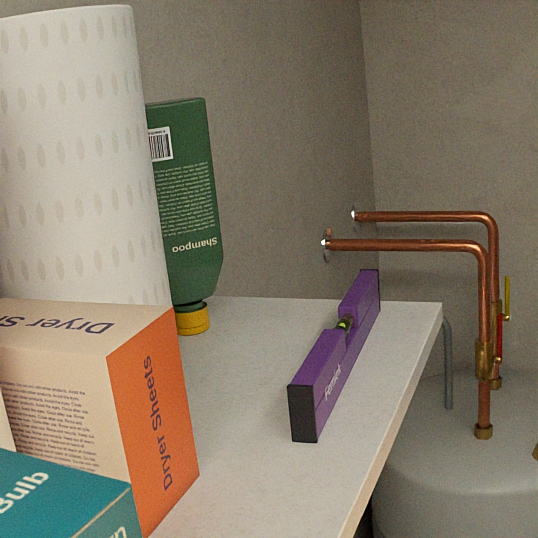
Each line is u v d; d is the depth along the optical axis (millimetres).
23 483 227
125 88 458
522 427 1327
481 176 1546
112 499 216
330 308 697
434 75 1517
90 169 446
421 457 1293
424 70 1521
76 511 211
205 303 683
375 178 1633
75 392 365
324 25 1296
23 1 558
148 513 386
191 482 432
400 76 1543
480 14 1443
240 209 966
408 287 1682
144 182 483
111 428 363
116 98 451
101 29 435
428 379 1566
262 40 1027
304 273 1205
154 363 393
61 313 417
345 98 1423
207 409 527
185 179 624
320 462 444
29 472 234
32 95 423
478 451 1271
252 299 744
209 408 528
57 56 421
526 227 1543
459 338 1674
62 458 384
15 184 439
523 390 1463
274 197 1077
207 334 666
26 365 373
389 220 1461
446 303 1660
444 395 1488
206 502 415
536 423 1333
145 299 489
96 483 225
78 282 458
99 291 465
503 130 1499
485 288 1227
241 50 960
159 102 625
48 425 380
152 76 752
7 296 471
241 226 969
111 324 392
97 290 464
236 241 955
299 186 1178
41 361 367
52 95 426
